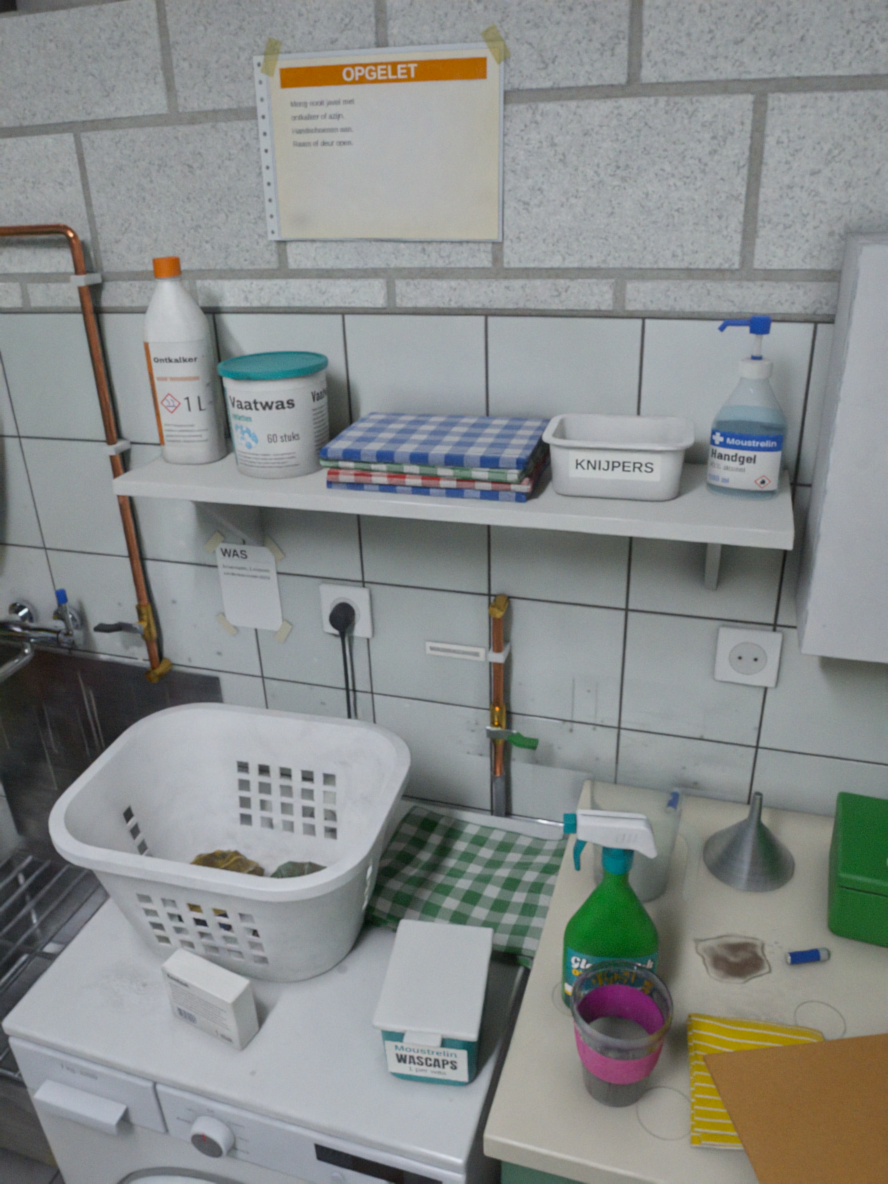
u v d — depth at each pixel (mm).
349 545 1362
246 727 1305
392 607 1387
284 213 1175
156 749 1295
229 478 1158
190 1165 1094
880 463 940
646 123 1007
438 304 1170
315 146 1126
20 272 1339
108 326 1328
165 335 1144
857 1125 854
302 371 1096
